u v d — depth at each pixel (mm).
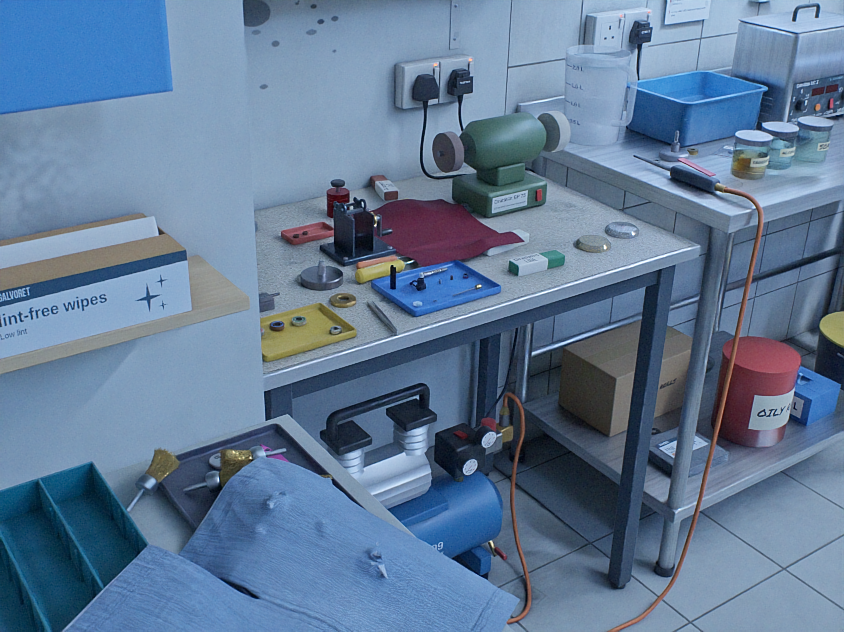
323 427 2286
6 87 916
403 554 1047
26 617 990
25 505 1126
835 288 3306
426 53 2060
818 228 3116
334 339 1496
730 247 2792
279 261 1757
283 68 1893
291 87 1917
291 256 1777
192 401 1307
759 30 2258
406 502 2087
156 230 1097
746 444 2386
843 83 2341
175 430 1309
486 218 1954
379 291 1650
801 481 2578
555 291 1684
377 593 1003
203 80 1150
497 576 2243
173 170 1171
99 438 1250
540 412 2505
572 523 2411
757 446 2384
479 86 2168
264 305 1582
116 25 951
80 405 1218
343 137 2024
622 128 2295
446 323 1571
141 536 1041
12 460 1195
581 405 2466
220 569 1037
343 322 1542
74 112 1082
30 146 1069
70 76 945
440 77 2061
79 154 1102
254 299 1301
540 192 1996
